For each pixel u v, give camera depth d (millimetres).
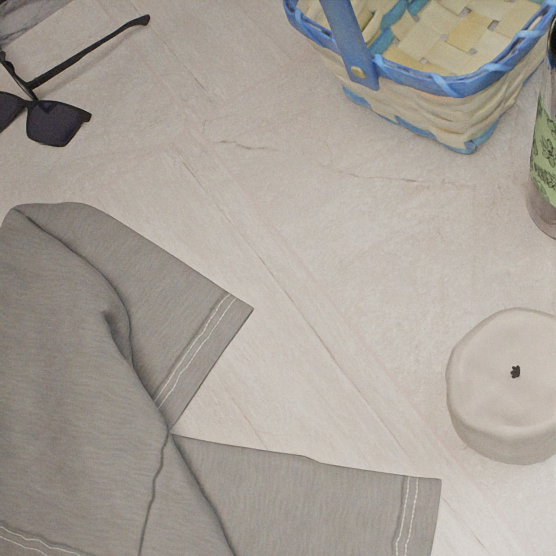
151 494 479
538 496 515
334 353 538
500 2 599
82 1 614
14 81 595
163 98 587
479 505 514
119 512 471
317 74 591
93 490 474
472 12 601
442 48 594
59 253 529
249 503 509
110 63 597
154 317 539
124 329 525
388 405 529
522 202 564
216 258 554
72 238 551
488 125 529
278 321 543
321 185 567
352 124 580
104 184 569
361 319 543
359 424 526
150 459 487
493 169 571
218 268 552
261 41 599
